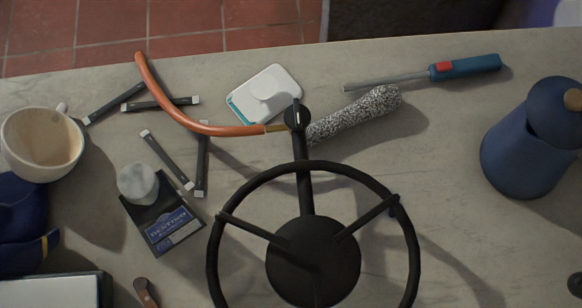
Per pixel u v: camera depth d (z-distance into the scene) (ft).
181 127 2.692
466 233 2.502
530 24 4.763
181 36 6.308
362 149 2.644
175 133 2.682
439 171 2.604
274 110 2.690
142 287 2.386
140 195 1.960
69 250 2.492
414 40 2.843
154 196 2.022
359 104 2.603
